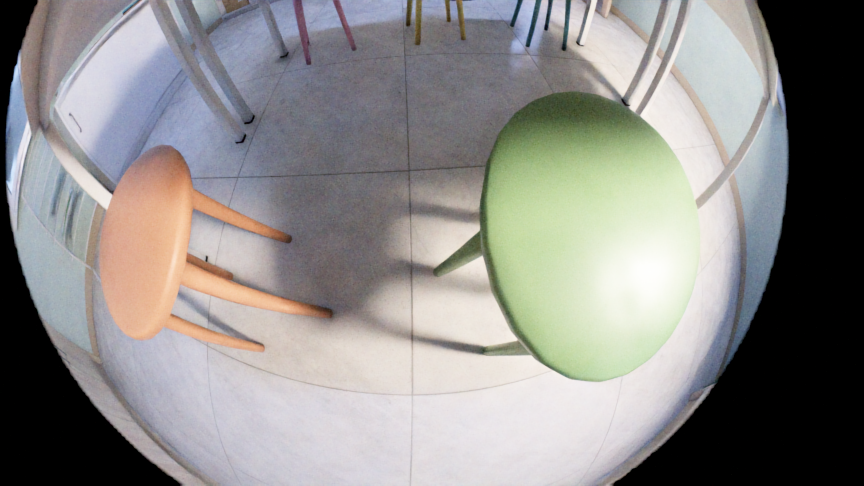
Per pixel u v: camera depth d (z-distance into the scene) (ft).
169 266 0.502
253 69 3.939
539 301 0.399
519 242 0.482
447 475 0.587
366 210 2.169
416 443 0.908
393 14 4.505
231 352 1.385
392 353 1.447
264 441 0.777
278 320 1.618
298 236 2.070
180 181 0.695
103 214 2.349
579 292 0.387
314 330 1.575
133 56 2.683
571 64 3.190
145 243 0.534
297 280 1.832
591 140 0.613
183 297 1.662
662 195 0.457
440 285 1.733
